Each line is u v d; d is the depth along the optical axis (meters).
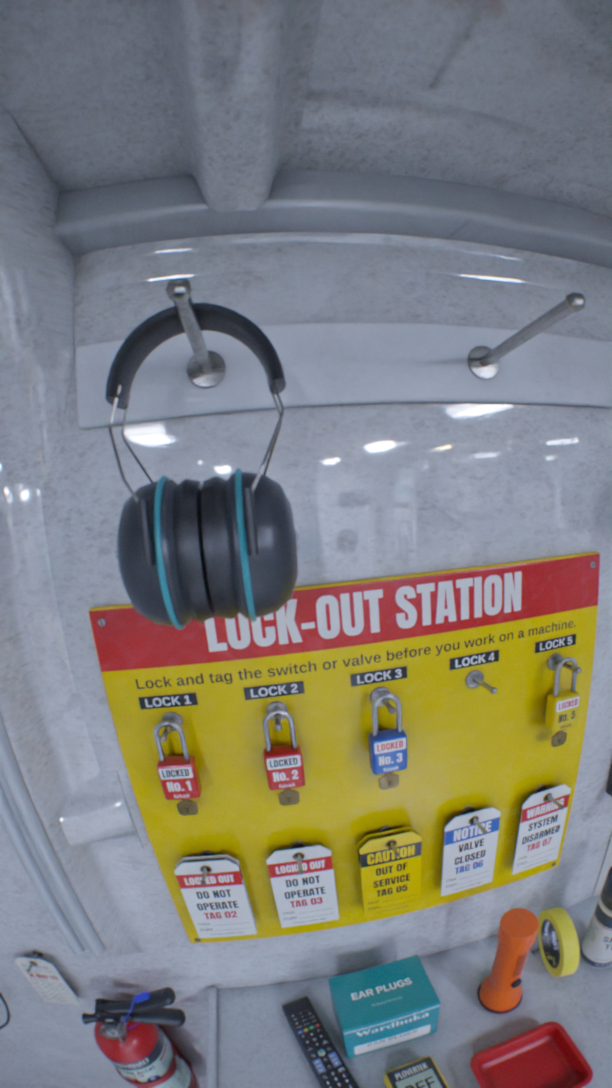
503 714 0.485
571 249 0.395
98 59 0.165
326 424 0.416
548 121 0.249
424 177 0.339
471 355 0.411
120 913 0.451
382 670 0.449
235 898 0.442
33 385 0.350
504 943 0.418
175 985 0.500
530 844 0.508
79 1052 0.507
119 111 0.219
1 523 0.368
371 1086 0.349
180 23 0.132
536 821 0.502
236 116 0.209
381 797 0.476
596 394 0.443
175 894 0.457
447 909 0.546
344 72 0.212
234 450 0.407
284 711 0.413
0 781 0.350
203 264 0.371
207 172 0.268
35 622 0.395
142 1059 0.396
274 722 0.440
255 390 0.388
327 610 0.431
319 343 0.390
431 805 0.490
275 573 0.282
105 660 0.403
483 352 0.412
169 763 0.399
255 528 0.266
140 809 0.433
